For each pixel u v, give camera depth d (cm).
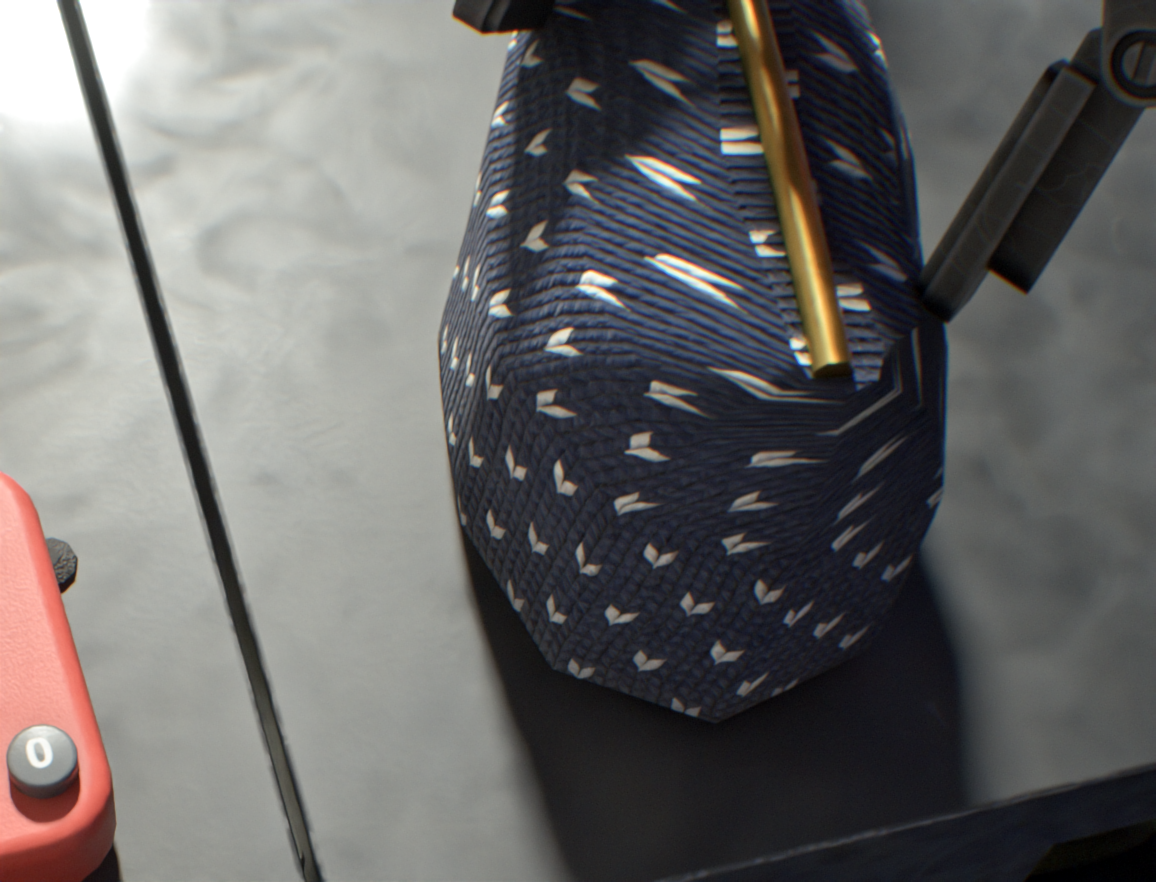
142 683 38.8
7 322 41.6
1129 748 38.6
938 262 31.2
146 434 40.7
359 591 39.5
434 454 40.6
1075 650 39.3
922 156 43.5
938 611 39.6
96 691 38.7
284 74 43.9
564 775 38.3
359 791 38.1
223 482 40.3
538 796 38.1
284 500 40.2
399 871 37.6
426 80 43.9
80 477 40.3
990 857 41.1
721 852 37.8
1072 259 42.6
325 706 38.7
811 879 39.6
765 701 38.9
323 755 38.4
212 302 41.8
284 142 43.2
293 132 43.3
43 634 36.7
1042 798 38.4
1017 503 40.5
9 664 36.5
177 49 44.1
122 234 42.4
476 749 38.4
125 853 37.7
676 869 37.7
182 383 41.2
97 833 35.8
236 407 40.9
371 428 40.8
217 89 43.7
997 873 44.0
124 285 41.9
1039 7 45.2
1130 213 43.1
